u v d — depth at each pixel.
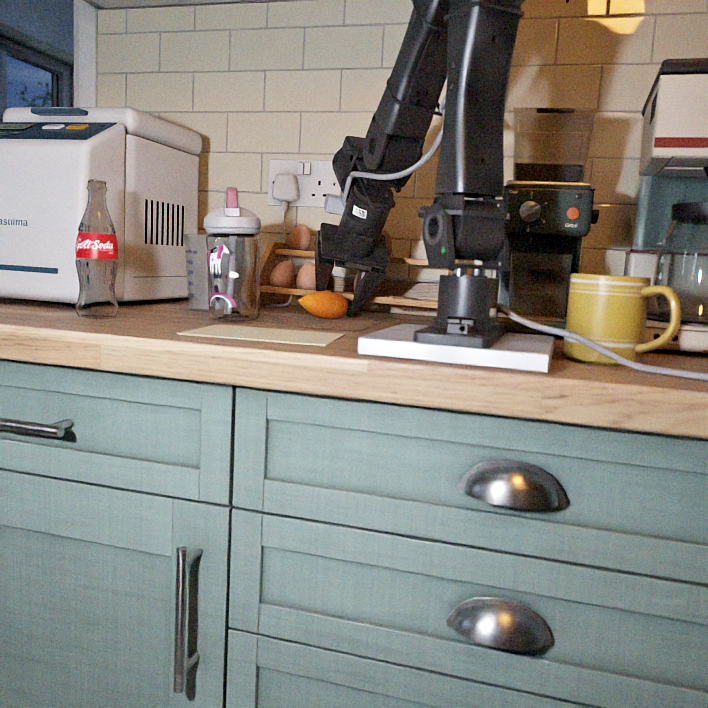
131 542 0.792
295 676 0.763
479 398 0.623
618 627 0.660
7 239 0.976
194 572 0.773
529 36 1.140
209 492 0.755
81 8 1.349
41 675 0.863
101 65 1.361
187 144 1.183
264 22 1.260
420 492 0.698
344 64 1.229
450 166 0.710
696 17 1.071
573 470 0.653
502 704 0.693
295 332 0.833
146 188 1.075
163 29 1.316
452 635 0.707
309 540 0.730
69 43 3.593
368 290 1.040
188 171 1.191
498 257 0.733
